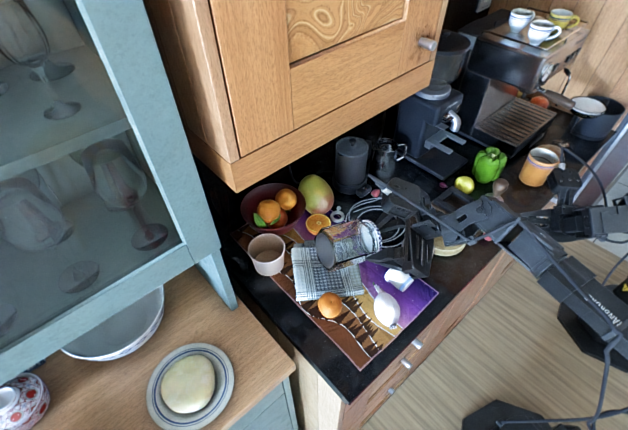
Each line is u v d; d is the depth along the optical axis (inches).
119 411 30.30
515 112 53.73
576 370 31.47
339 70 24.90
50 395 31.28
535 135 51.82
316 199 41.74
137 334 34.51
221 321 35.48
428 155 50.04
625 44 48.65
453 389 30.64
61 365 32.96
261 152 24.27
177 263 25.95
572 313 34.59
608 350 15.97
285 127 24.47
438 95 43.22
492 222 19.11
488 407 29.35
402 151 50.79
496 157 45.51
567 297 16.85
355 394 30.60
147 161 20.16
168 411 29.71
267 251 40.29
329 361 32.49
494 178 46.40
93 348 32.96
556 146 48.28
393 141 47.07
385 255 22.81
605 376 17.20
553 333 33.69
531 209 44.11
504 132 50.49
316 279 37.12
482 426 28.46
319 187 41.81
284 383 36.51
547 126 53.67
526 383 30.84
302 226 43.04
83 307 22.54
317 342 33.67
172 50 20.72
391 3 25.05
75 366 32.87
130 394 31.17
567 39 43.20
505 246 18.96
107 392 31.32
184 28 18.13
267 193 43.45
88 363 33.02
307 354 32.95
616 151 57.04
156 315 35.00
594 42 50.94
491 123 52.19
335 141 50.80
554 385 30.69
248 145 23.16
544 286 17.62
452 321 59.66
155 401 30.12
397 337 33.82
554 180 28.37
